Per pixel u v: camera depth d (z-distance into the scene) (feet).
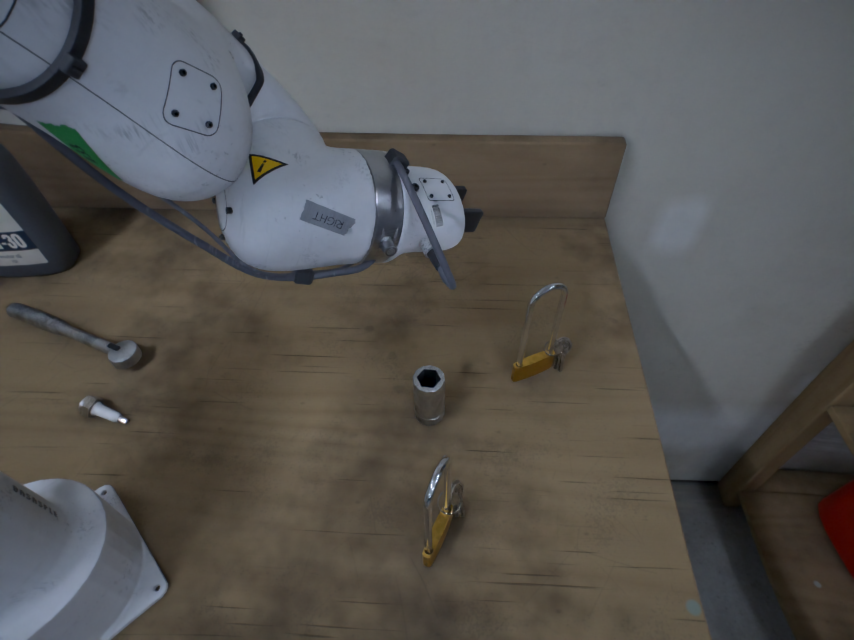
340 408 1.891
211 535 1.613
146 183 0.843
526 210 2.524
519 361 1.870
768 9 1.938
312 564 1.556
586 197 2.454
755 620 4.077
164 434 1.834
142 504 1.676
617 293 2.232
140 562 1.532
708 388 3.704
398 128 2.345
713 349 3.383
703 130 2.282
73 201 2.616
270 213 1.015
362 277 2.312
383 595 1.501
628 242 2.765
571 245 2.427
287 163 1.043
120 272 2.348
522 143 2.266
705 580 4.242
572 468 1.737
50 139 0.897
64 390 1.954
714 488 4.724
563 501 1.667
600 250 2.403
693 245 2.759
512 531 1.610
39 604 1.282
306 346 2.071
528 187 2.427
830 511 4.110
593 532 1.605
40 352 2.068
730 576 4.261
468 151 2.305
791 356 3.398
